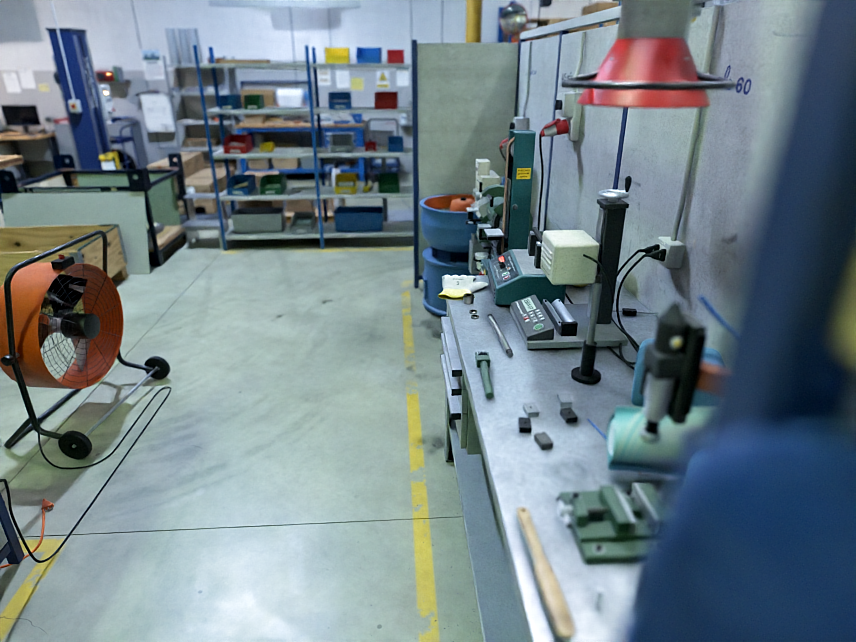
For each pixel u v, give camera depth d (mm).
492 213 2916
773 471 237
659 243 1893
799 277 224
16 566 2113
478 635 1856
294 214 5986
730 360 271
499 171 4429
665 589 281
